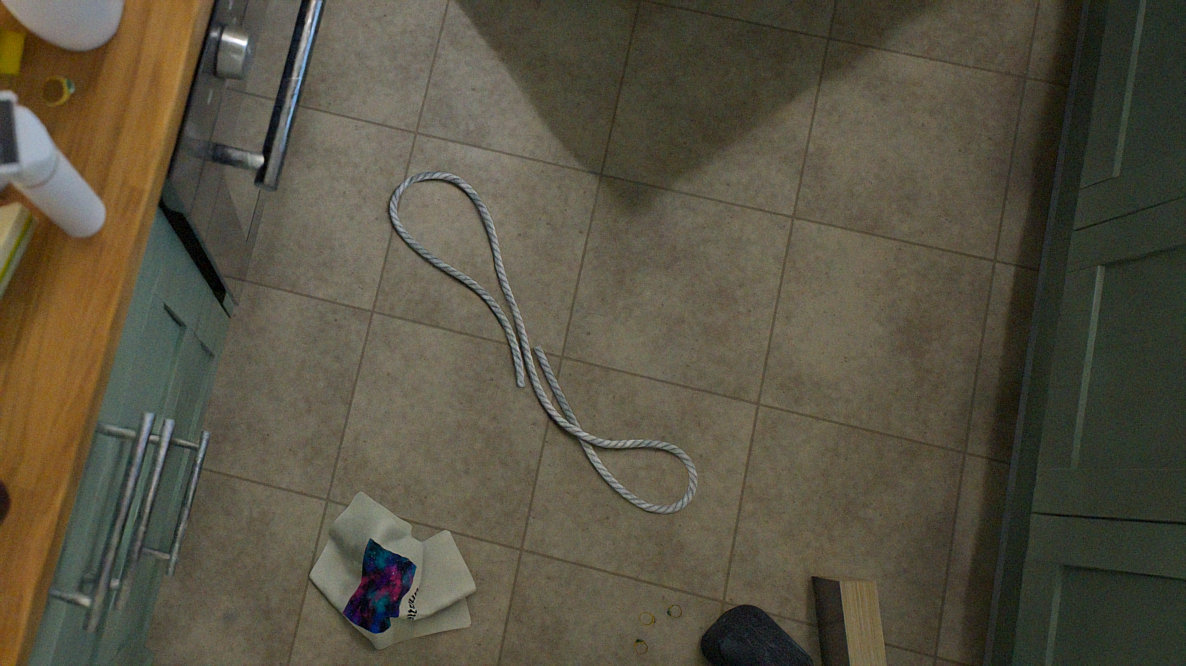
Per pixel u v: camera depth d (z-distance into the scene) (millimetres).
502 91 1646
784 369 1571
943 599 1515
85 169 690
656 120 1635
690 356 1575
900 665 1502
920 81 1639
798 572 1523
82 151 692
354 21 1668
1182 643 1125
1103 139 1430
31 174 538
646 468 1549
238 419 1568
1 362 670
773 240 1602
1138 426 1254
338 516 1543
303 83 896
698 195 1615
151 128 694
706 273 1595
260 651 1514
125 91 698
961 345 1573
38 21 630
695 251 1601
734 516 1537
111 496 949
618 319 1586
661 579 1524
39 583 651
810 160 1622
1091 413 1333
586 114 1638
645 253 1602
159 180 709
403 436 1561
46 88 699
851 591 1414
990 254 1594
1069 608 1291
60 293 676
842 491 1541
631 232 1607
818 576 1511
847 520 1534
